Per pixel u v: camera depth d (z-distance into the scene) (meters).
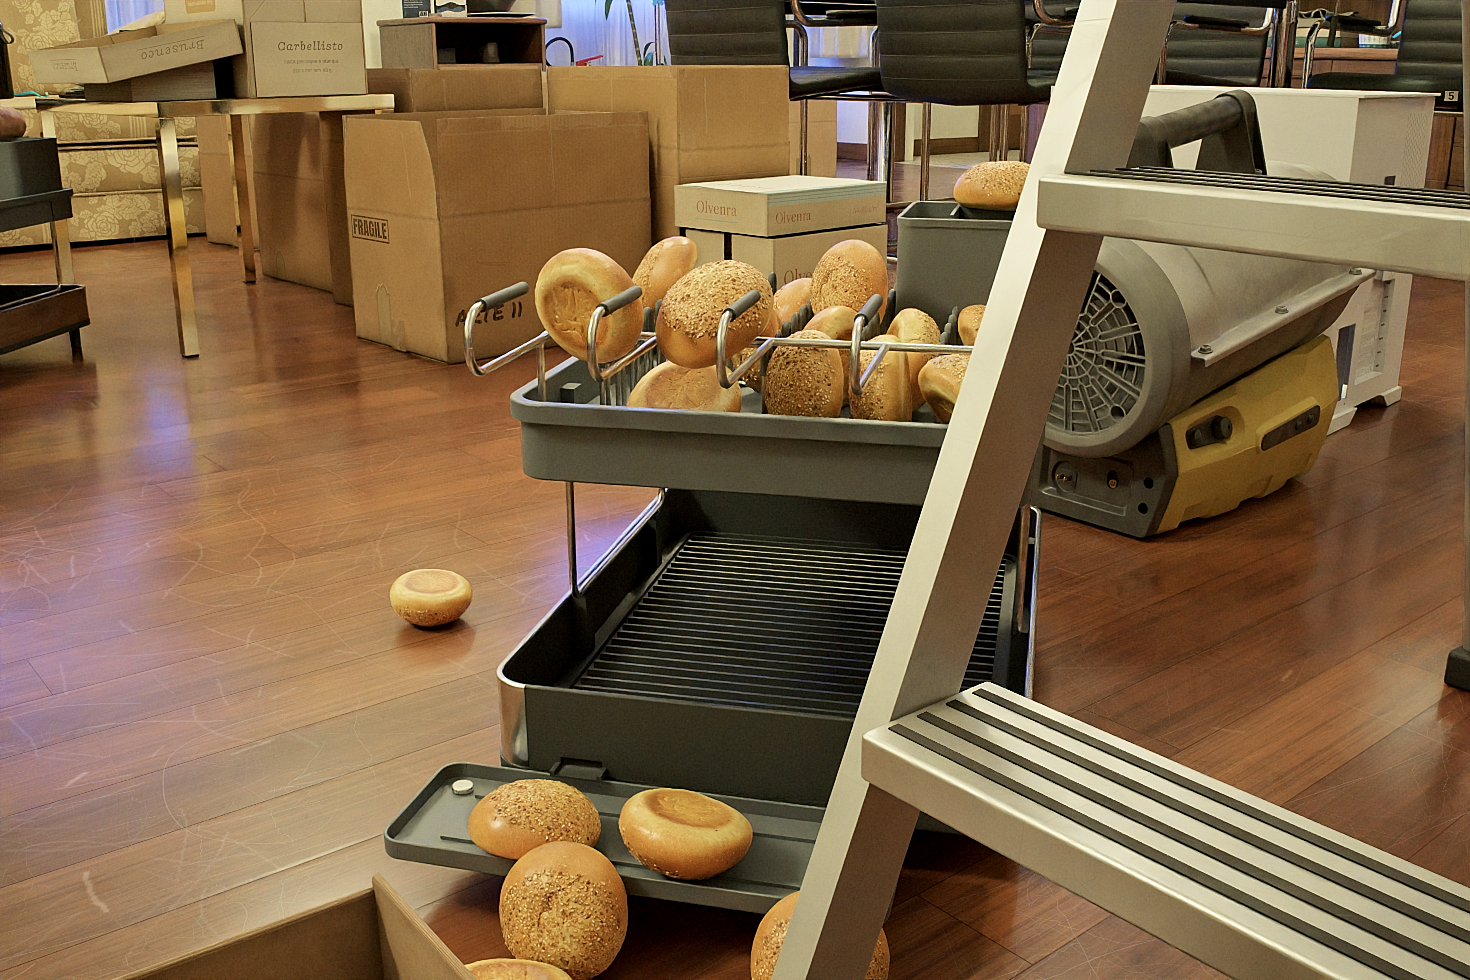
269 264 3.208
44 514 1.524
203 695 1.087
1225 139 1.499
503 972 0.702
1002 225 1.012
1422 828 0.891
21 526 1.485
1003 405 0.573
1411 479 1.646
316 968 0.404
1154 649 1.171
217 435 1.848
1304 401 1.529
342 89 2.372
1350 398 1.893
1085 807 0.504
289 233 3.092
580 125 2.338
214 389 2.109
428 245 2.232
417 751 1.000
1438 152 4.356
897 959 0.767
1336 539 1.439
